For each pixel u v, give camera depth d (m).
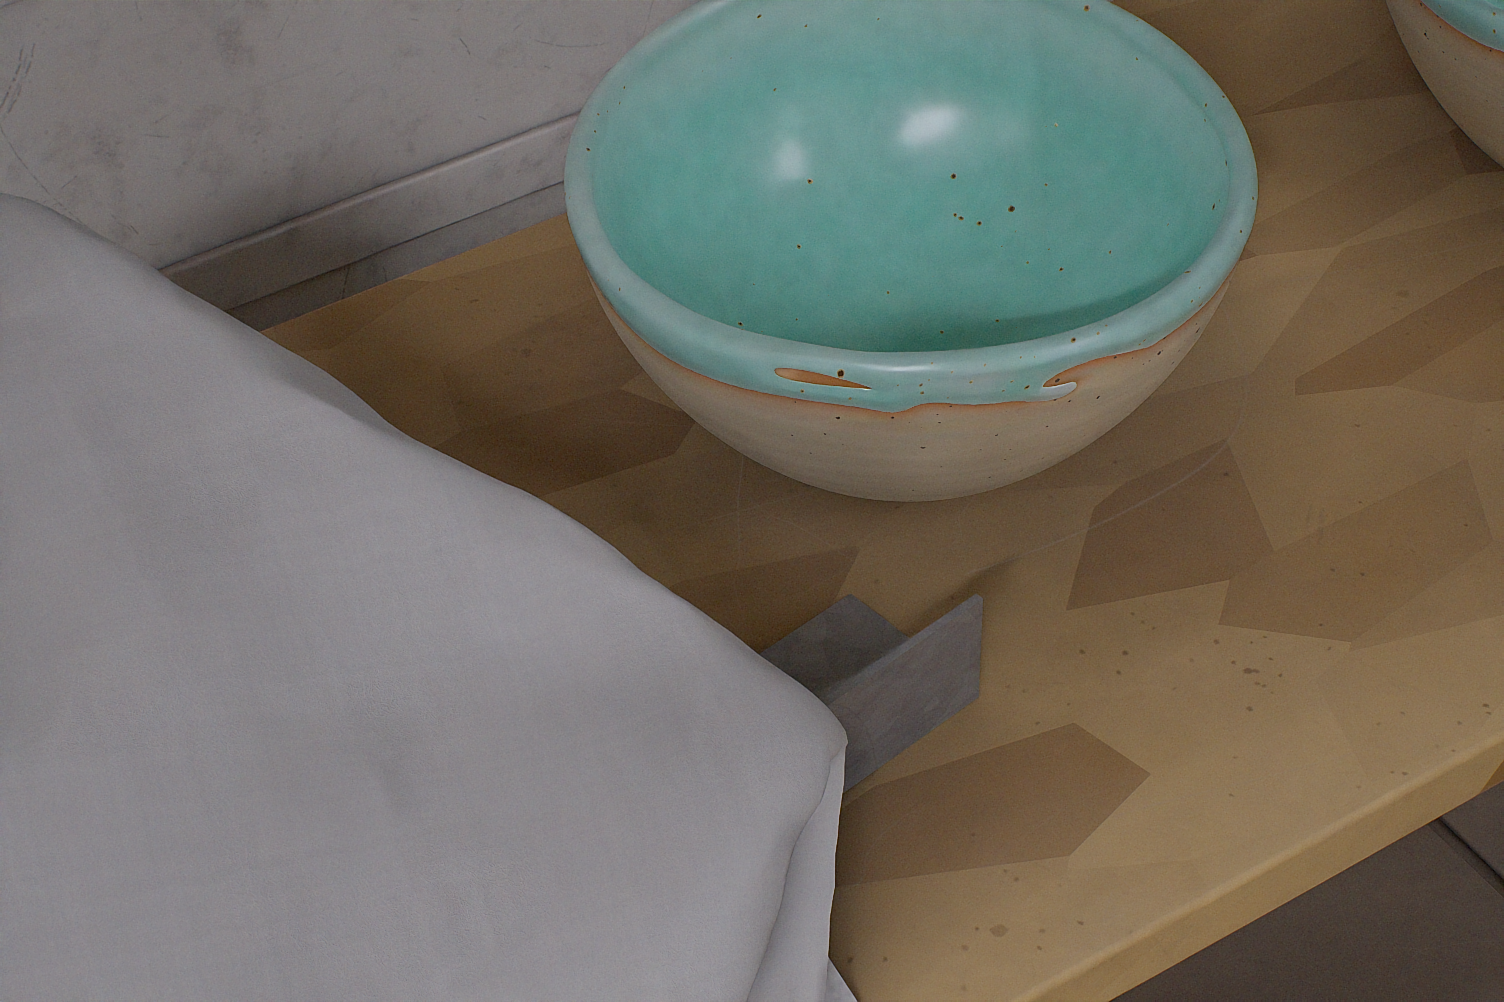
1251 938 0.763
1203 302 0.580
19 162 0.792
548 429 0.654
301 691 0.506
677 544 0.625
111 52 0.787
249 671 0.502
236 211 0.845
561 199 0.915
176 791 0.484
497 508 0.533
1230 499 0.631
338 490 0.527
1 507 0.521
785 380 0.565
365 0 0.825
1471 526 0.623
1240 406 0.654
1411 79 0.750
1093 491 0.634
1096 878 0.552
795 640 0.599
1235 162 0.606
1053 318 0.655
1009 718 0.584
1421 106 0.741
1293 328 0.675
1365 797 0.566
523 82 0.877
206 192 0.835
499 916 0.492
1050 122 0.669
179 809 0.483
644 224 0.646
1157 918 0.544
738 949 0.490
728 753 0.503
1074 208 0.665
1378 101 0.743
